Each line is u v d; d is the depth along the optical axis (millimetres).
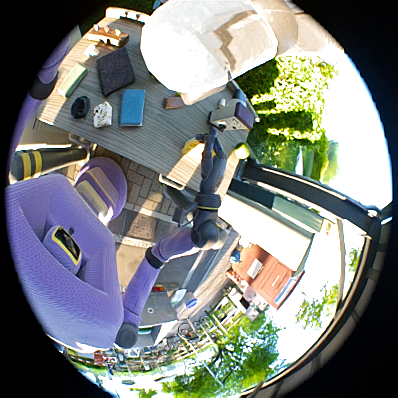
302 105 655
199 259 1965
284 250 437
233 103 286
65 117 114
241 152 451
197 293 2437
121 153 269
